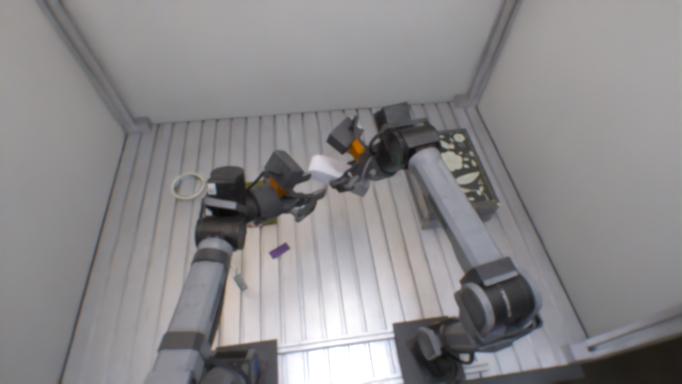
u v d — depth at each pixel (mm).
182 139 1192
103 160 1047
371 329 871
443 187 543
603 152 778
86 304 885
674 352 1550
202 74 1095
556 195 940
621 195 744
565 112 879
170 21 951
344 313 891
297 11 975
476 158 1058
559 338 872
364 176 742
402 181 1122
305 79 1162
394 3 994
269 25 997
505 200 1104
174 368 419
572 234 896
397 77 1206
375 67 1161
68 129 904
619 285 771
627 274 748
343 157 1169
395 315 891
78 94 959
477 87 1238
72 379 794
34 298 744
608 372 1498
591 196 823
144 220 1019
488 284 458
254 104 1217
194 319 468
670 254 653
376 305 904
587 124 815
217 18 961
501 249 1001
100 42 972
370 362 841
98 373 802
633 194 716
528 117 1024
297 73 1139
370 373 828
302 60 1103
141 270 937
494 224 1045
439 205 531
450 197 533
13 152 727
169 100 1157
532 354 850
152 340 843
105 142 1067
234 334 856
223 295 552
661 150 651
